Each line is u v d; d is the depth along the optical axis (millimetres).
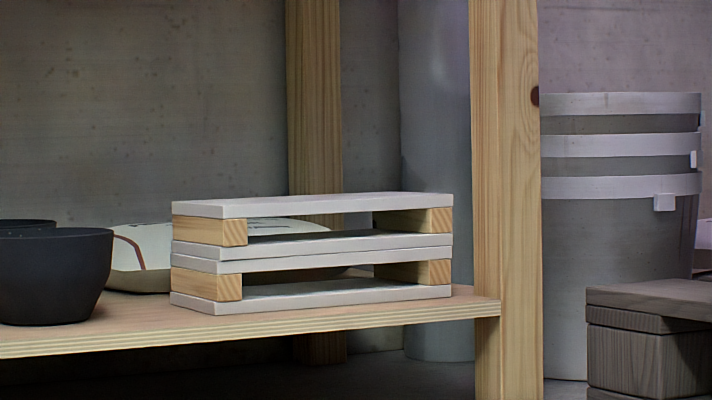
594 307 1873
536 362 1835
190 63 2236
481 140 1833
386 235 1830
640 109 2020
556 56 2535
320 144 2253
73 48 2153
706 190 2688
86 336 1577
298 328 1688
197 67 2242
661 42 2636
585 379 2064
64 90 2150
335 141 2265
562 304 2061
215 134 2259
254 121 2287
